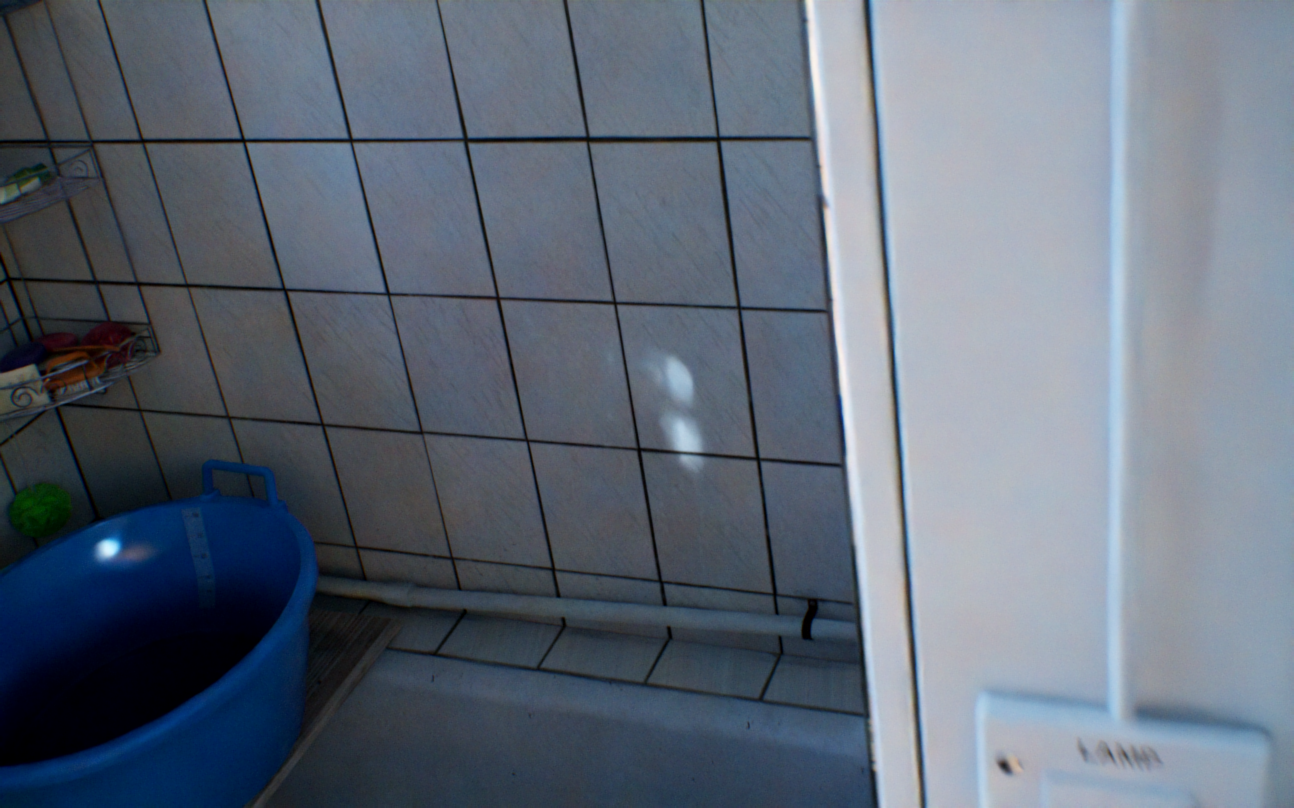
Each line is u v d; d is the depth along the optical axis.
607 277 1.822
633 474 1.959
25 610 2.029
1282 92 0.297
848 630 1.915
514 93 1.744
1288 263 0.313
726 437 1.876
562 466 1.996
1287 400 0.327
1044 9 0.305
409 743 2.137
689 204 1.733
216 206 1.988
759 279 1.748
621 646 2.077
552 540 2.067
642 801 2.019
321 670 2.099
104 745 1.665
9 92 2.020
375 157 1.858
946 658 0.396
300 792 2.234
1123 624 0.363
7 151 2.073
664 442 1.915
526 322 1.900
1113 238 0.324
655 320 1.829
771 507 1.905
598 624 2.115
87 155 2.025
